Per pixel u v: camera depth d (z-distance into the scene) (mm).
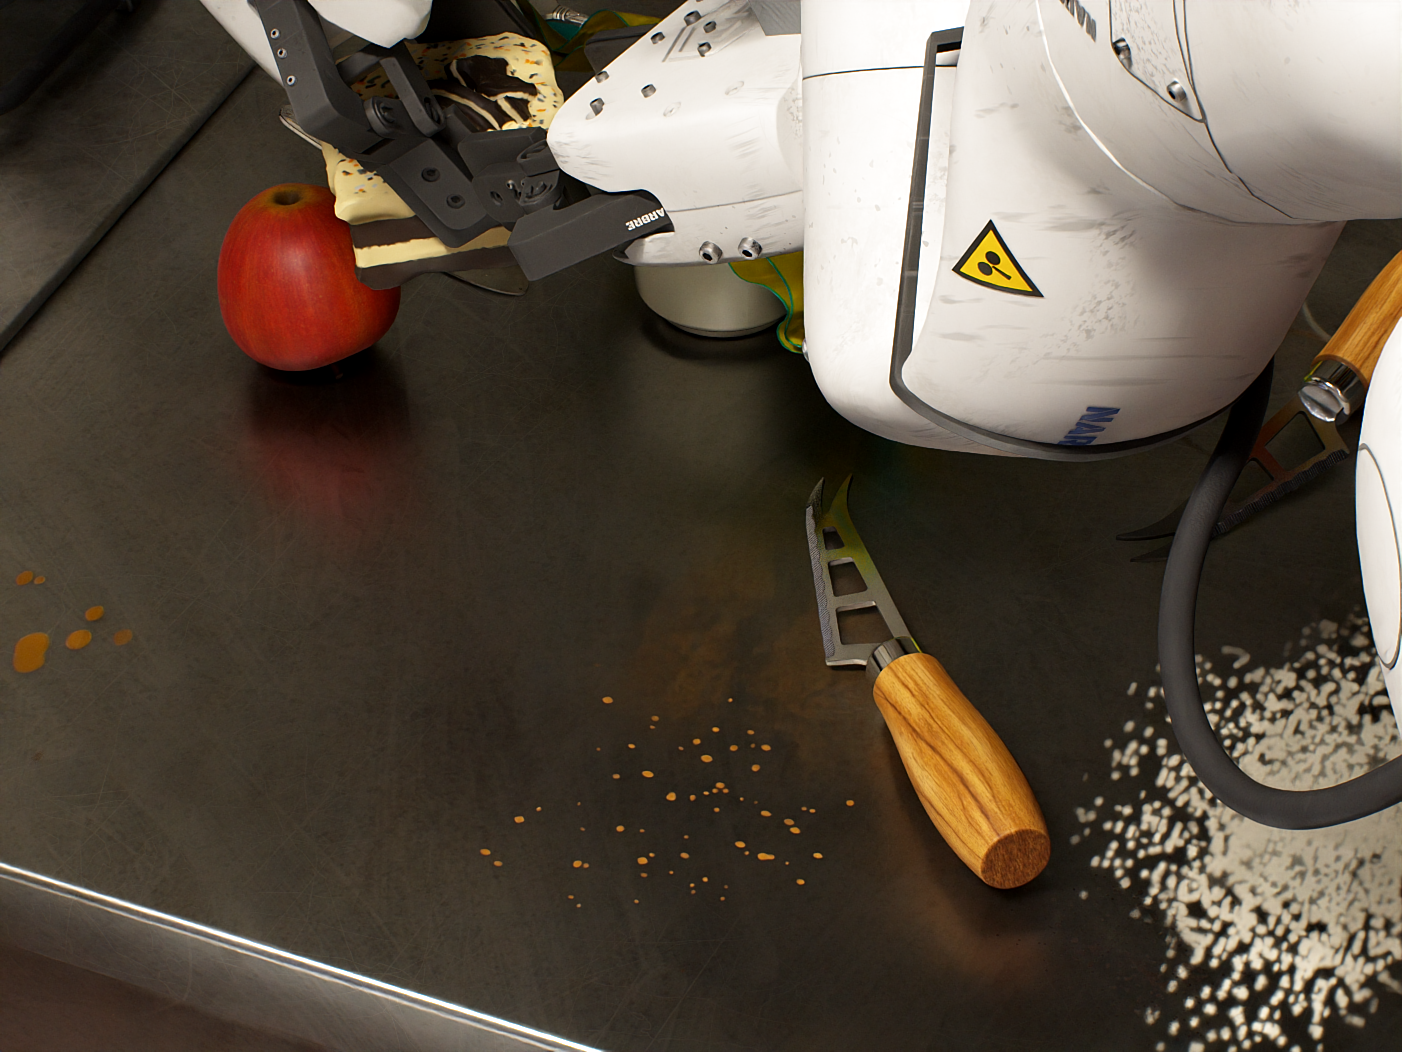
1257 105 479
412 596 1113
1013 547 1123
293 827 1036
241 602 1113
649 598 1109
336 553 1130
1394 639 378
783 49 853
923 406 651
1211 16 476
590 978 987
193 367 1207
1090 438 649
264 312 1163
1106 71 528
